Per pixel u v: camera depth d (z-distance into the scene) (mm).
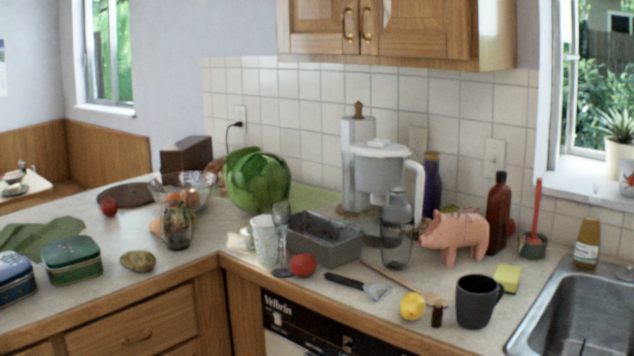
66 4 3368
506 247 1293
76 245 1211
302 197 1767
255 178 1459
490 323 946
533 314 953
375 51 1228
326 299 1088
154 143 2716
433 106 1493
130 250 1350
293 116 1914
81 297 1079
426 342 914
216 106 2234
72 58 3415
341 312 1058
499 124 1352
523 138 1308
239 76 2083
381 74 1600
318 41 1348
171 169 1882
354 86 1685
